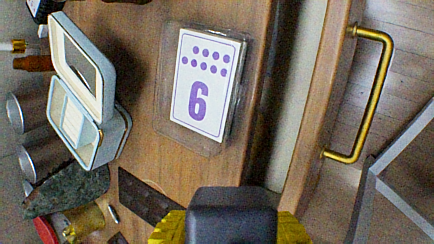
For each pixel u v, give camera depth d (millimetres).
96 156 307
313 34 300
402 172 880
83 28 327
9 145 415
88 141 335
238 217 64
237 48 206
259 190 82
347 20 184
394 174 898
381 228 972
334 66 198
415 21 731
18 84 401
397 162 882
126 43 292
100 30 310
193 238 65
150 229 371
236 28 220
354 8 199
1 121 392
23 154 413
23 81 408
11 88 392
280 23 317
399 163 879
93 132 330
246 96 233
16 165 436
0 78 371
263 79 233
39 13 323
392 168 897
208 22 232
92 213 426
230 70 215
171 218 154
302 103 331
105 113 261
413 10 724
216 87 226
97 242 489
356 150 263
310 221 1139
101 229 448
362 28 229
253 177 401
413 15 729
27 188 447
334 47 194
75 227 394
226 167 266
